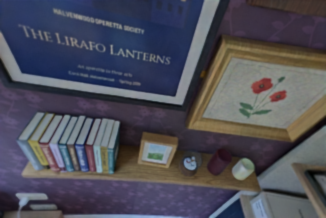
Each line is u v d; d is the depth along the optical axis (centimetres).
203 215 154.9
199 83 57.1
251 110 64.5
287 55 47.0
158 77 53.9
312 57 47.6
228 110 64.4
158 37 45.5
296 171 78.6
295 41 48.3
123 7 41.0
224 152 76.3
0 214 124.8
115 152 67.9
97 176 70.6
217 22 41.9
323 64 50.4
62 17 42.7
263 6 40.3
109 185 111.6
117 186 112.9
